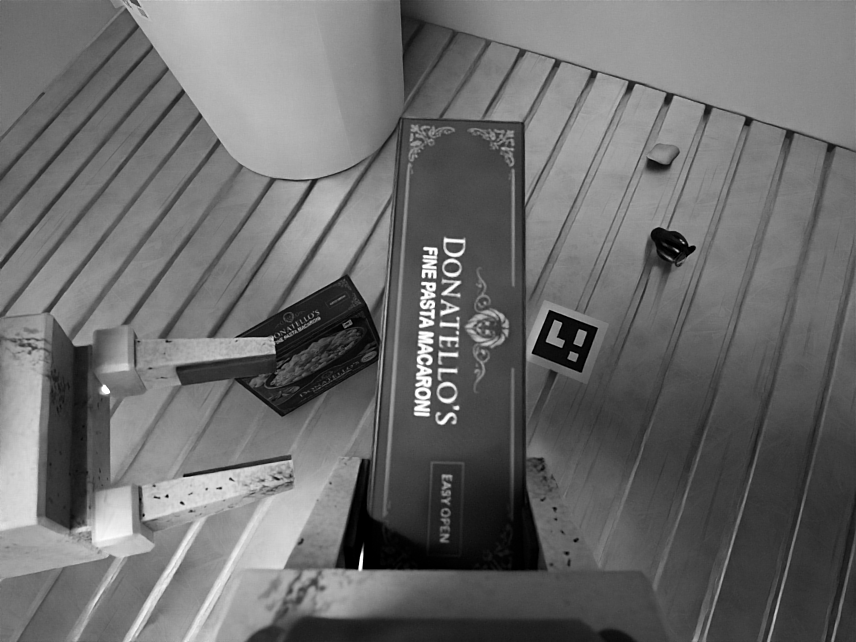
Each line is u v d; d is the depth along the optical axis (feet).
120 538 0.484
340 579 0.255
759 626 1.590
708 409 1.884
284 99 1.867
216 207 2.291
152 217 2.294
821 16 1.838
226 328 2.074
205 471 0.543
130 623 1.701
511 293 0.474
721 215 2.132
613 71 2.412
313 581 0.253
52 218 2.328
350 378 1.967
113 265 2.215
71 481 0.498
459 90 2.505
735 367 1.894
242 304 2.108
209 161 2.389
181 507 0.515
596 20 2.239
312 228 2.220
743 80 2.171
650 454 1.801
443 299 0.472
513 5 2.352
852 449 1.763
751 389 1.861
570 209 2.183
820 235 2.067
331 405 1.933
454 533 0.413
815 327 1.930
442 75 2.494
